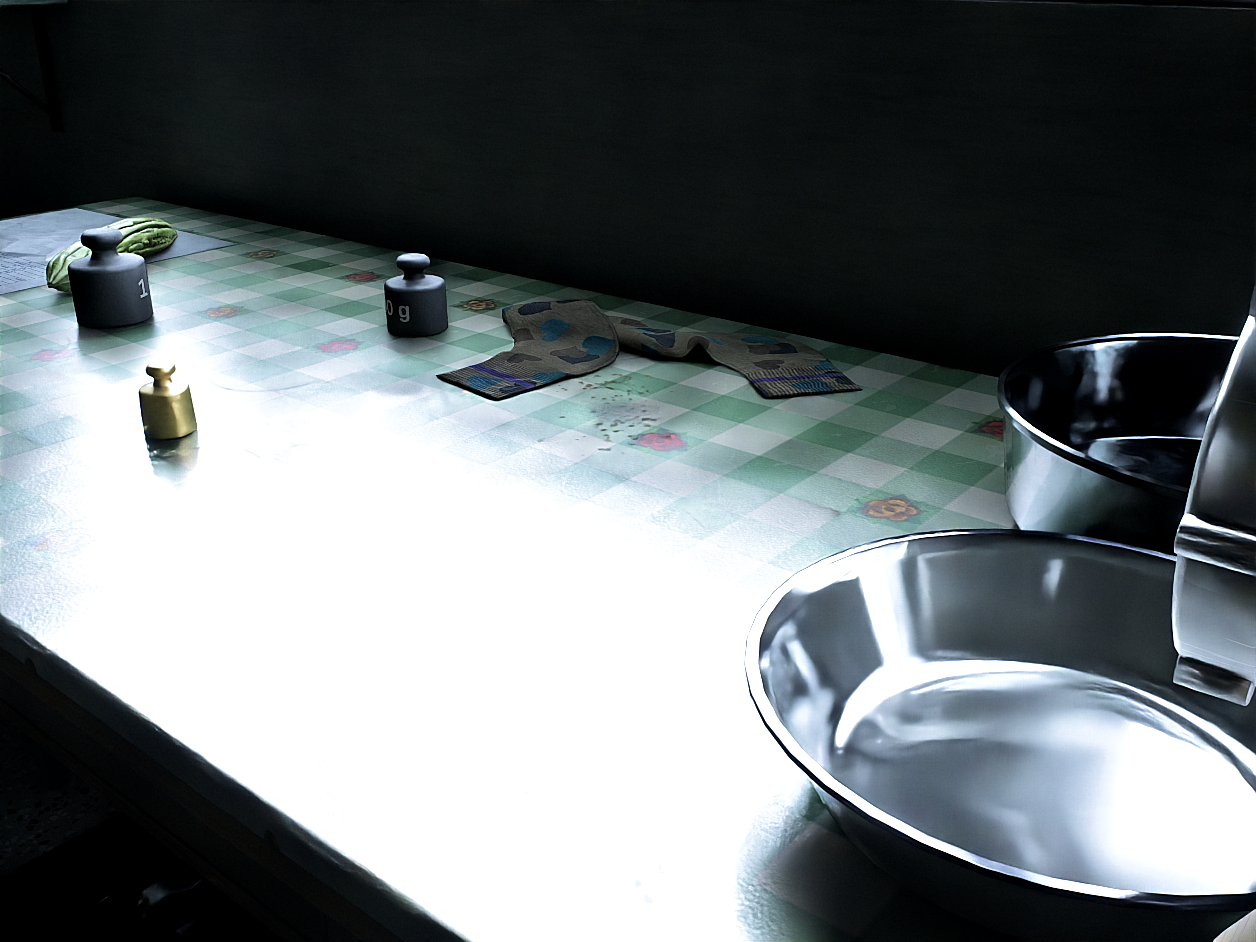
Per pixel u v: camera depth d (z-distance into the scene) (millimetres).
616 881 342
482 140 1001
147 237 1022
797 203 827
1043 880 277
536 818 367
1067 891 274
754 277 869
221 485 600
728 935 322
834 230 815
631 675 440
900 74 750
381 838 359
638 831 361
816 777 314
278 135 1178
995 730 403
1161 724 405
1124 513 473
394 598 494
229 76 1199
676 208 894
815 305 843
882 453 634
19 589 502
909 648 436
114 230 855
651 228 916
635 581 506
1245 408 257
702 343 774
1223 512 260
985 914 308
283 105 1158
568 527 554
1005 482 565
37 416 694
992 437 654
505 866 348
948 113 738
